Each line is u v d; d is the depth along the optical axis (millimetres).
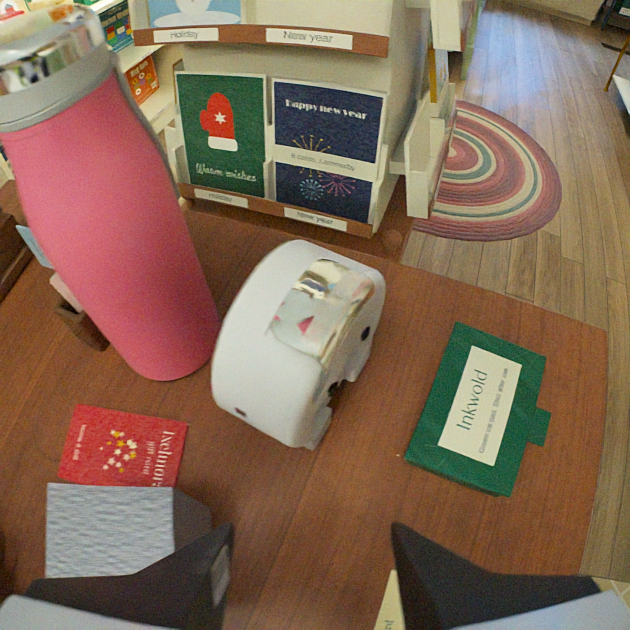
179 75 474
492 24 2986
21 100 104
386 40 320
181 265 209
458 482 233
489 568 209
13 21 107
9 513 222
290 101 454
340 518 229
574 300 1406
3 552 207
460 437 236
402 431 255
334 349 179
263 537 224
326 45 341
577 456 239
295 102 453
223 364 190
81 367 280
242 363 186
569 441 245
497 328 290
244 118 499
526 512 224
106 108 132
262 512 231
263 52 437
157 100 1965
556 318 294
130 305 197
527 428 236
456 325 274
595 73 2577
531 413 241
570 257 1511
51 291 317
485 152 1840
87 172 139
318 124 466
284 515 231
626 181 1802
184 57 468
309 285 186
